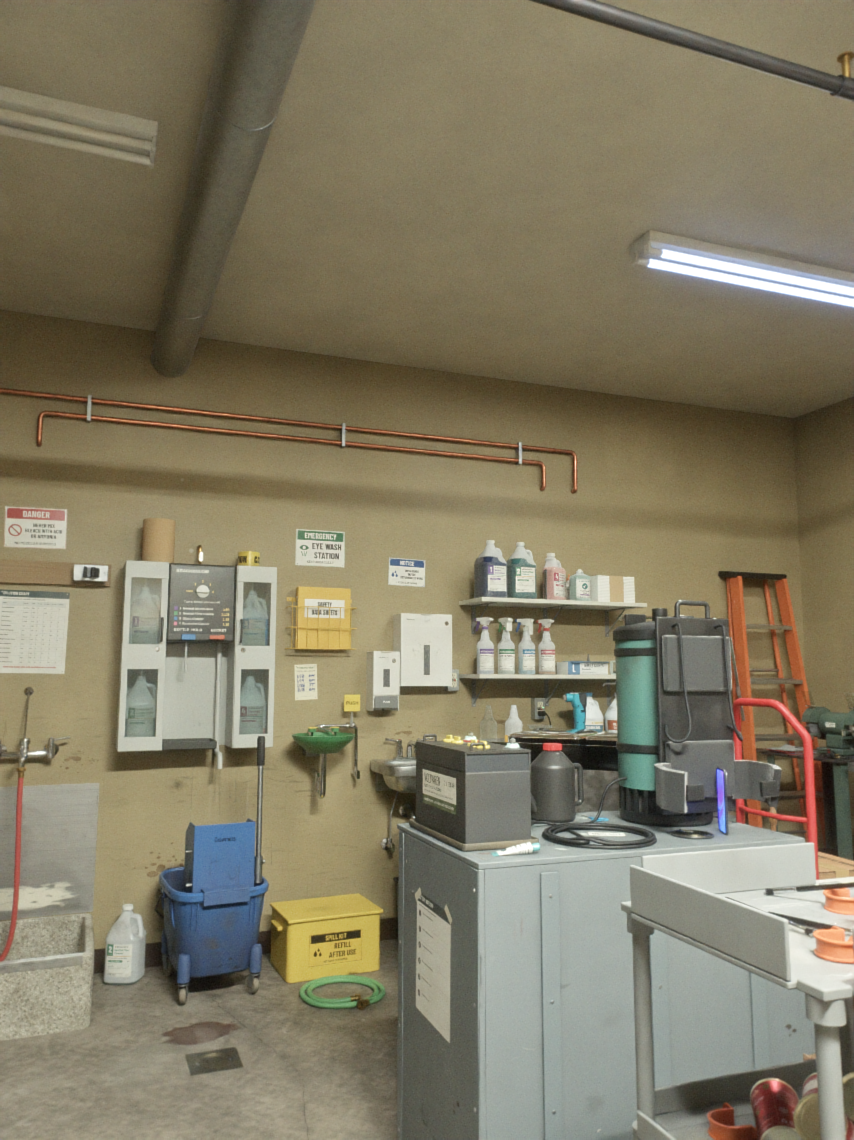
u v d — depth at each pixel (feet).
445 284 12.010
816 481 17.579
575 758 10.341
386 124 8.533
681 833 7.281
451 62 7.675
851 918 4.637
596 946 6.452
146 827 12.874
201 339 13.957
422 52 7.554
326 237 10.734
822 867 8.848
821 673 17.238
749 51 6.238
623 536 16.423
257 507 13.984
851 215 10.216
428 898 7.028
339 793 13.955
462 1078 6.286
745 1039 6.822
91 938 11.271
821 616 17.301
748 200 9.886
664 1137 4.376
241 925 11.503
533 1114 6.135
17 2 7.045
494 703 15.097
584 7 5.775
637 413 16.844
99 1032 10.410
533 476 15.868
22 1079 9.236
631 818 7.894
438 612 14.908
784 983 3.689
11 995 10.283
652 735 7.813
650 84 7.956
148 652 12.461
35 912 12.237
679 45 6.099
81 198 9.902
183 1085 9.084
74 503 13.005
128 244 10.947
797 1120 4.162
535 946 6.278
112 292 12.329
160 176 9.449
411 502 14.951
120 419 13.245
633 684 7.972
